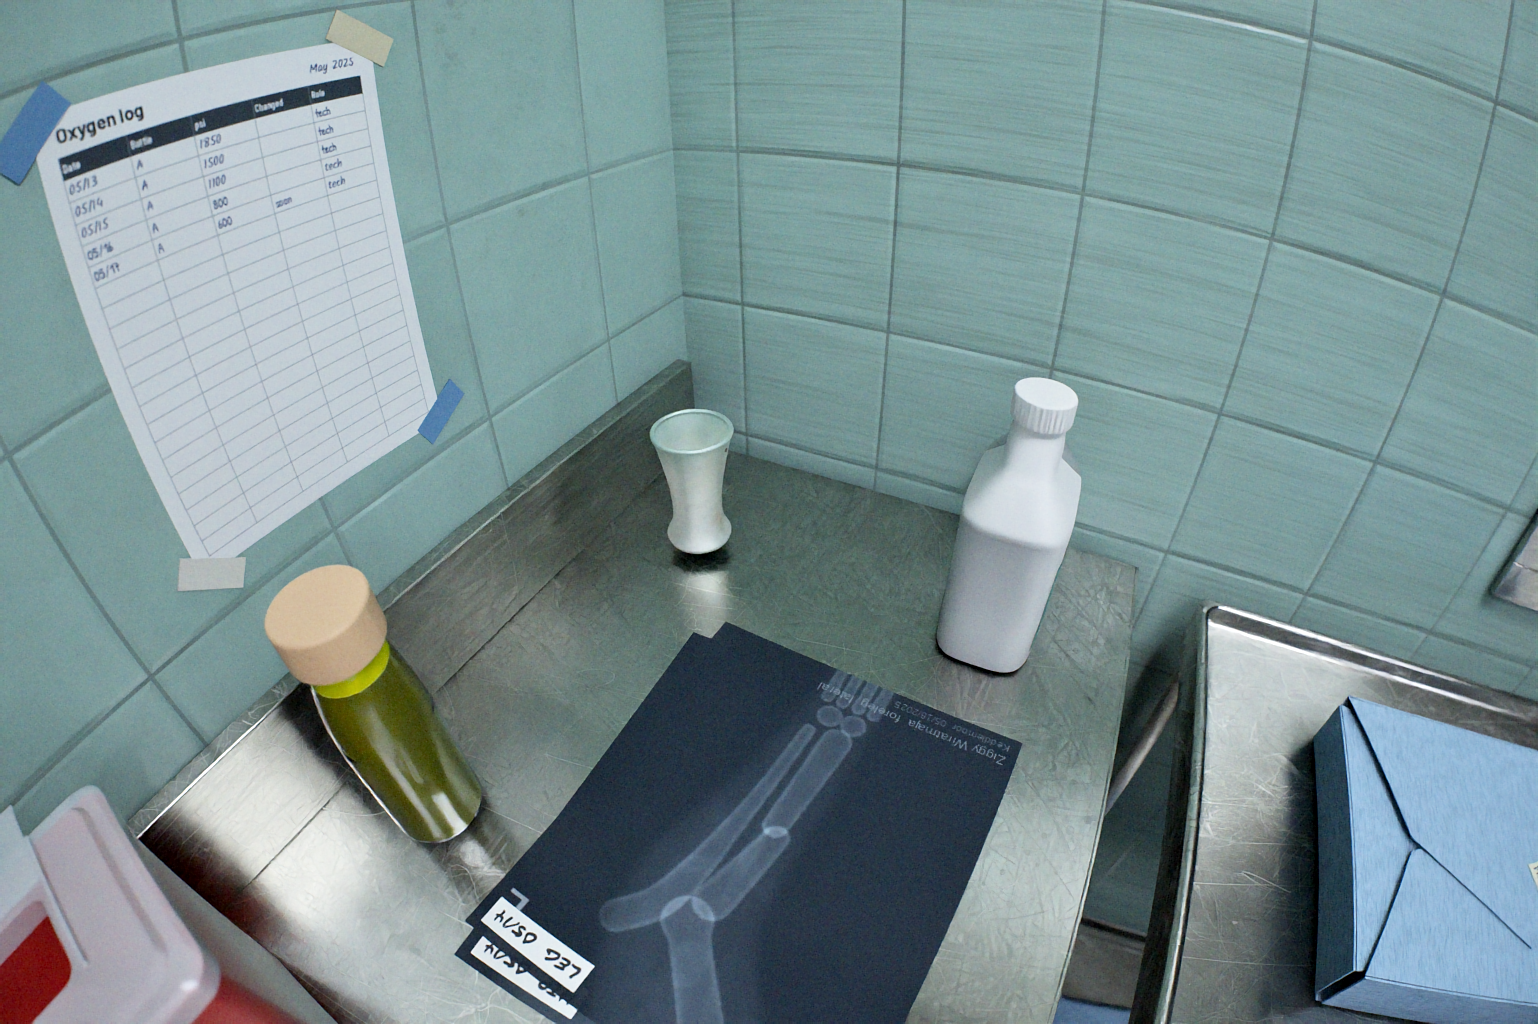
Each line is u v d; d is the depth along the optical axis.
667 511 0.682
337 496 0.403
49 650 0.240
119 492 0.268
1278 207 0.395
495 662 0.528
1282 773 0.424
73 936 0.155
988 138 0.481
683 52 0.553
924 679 0.508
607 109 0.521
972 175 0.504
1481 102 0.267
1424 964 0.242
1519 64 0.234
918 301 0.588
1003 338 0.567
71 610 0.251
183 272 0.272
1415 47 0.278
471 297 0.462
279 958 0.319
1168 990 0.302
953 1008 0.314
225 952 0.216
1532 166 0.262
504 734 0.473
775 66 0.526
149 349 0.267
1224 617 0.547
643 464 0.693
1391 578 0.474
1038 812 0.411
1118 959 0.895
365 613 0.307
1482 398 0.362
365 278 0.378
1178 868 0.367
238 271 0.301
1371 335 0.399
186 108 0.242
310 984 0.310
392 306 0.402
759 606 0.576
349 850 0.388
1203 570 0.579
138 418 0.270
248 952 0.258
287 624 0.293
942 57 0.461
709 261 0.668
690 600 0.583
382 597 0.446
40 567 0.232
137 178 0.233
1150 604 0.628
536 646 0.543
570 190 0.516
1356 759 0.374
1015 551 0.435
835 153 0.548
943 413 0.636
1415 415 0.404
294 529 0.378
